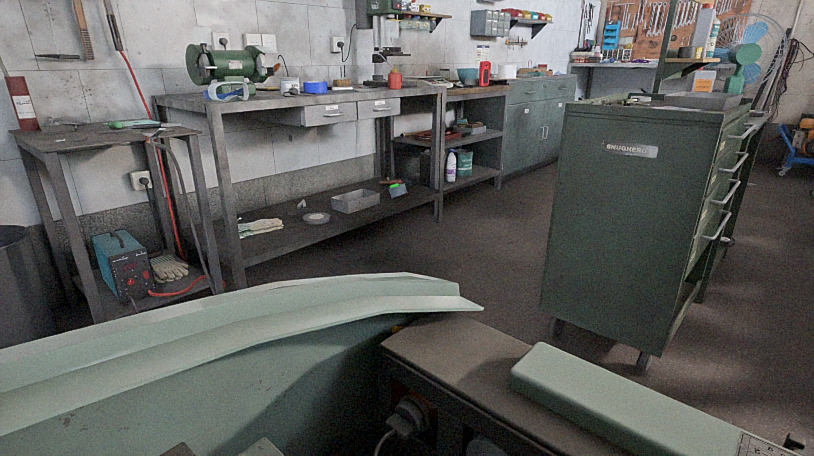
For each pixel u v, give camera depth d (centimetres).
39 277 165.8
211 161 234.4
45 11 171.2
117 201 206.0
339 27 273.4
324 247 261.7
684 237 131.0
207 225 180.6
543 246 262.9
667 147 127.6
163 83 208.1
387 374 55.2
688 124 122.6
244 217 246.6
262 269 234.6
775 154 474.7
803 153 411.8
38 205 178.7
